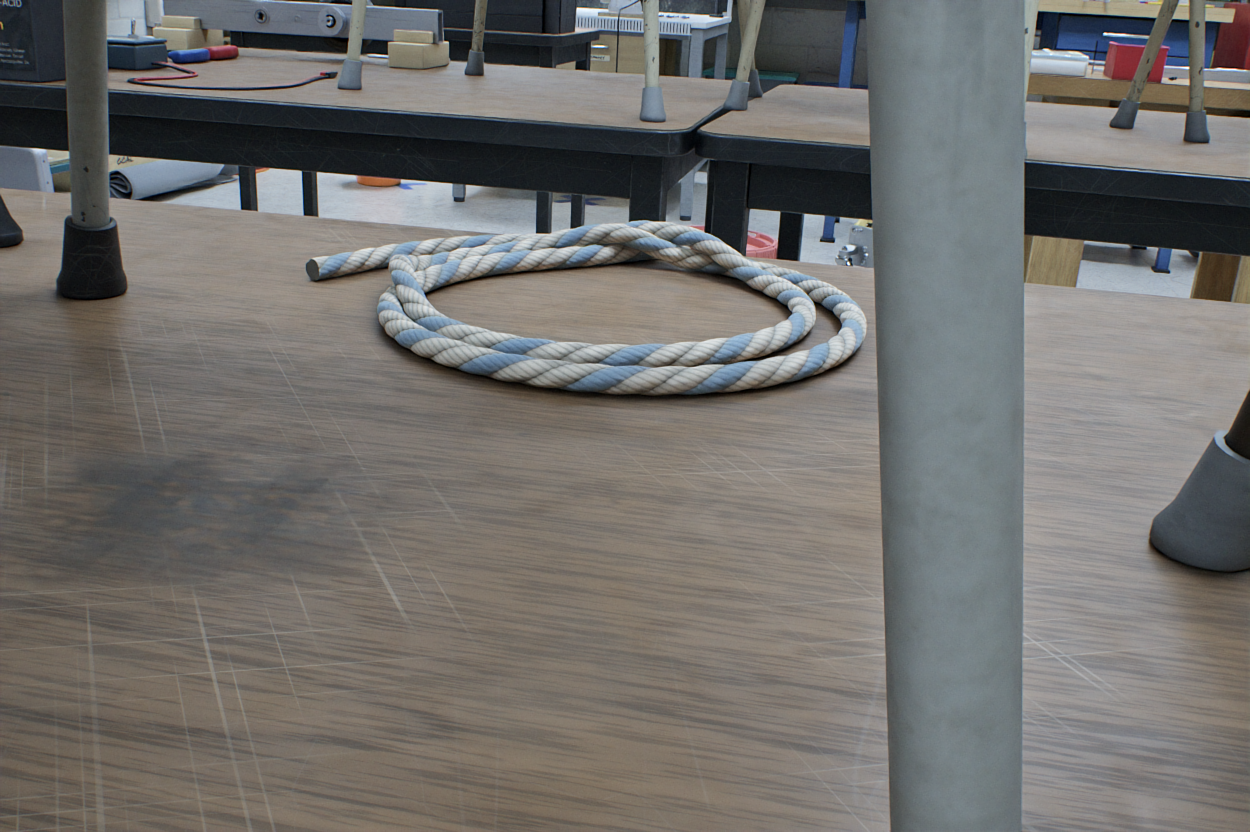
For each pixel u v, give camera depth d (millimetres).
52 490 364
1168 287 4056
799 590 328
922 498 138
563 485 387
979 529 137
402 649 290
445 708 267
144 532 341
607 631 302
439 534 349
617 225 677
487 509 367
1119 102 2935
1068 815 243
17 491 362
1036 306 644
